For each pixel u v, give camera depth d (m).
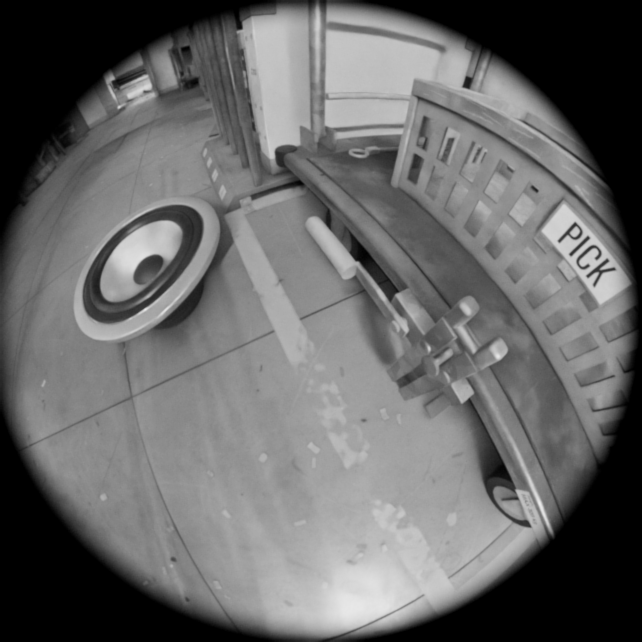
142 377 0.369
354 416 0.345
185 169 0.712
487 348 0.132
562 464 0.125
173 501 0.273
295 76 0.335
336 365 0.382
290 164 0.344
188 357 0.388
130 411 0.339
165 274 0.295
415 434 0.328
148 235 0.371
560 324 0.188
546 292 0.209
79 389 0.349
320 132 0.319
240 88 0.299
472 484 0.278
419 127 0.194
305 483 0.300
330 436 0.331
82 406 0.333
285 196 0.579
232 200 0.530
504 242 0.243
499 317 0.199
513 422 0.155
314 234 0.271
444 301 0.211
